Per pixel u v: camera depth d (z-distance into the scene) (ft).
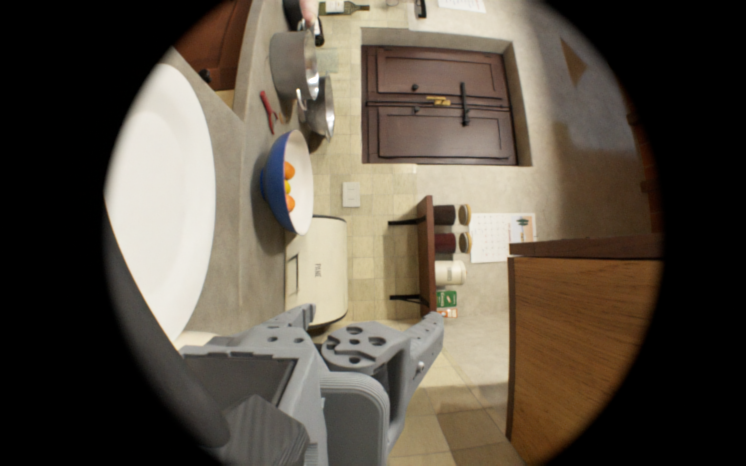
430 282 3.135
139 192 0.820
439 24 4.169
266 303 2.107
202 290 1.247
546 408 0.902
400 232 3.821
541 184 4.053
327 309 2.741
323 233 2.772
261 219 2.061
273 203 1.840
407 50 4.450
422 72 4.397
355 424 0.186
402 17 4.103
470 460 1.057
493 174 4.010
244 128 1.755
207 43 1.889
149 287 0.863
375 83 4.360
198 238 1.154
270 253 2.242
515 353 1.172
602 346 0.668
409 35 4.264
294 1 2.273
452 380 1.884
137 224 0.813
